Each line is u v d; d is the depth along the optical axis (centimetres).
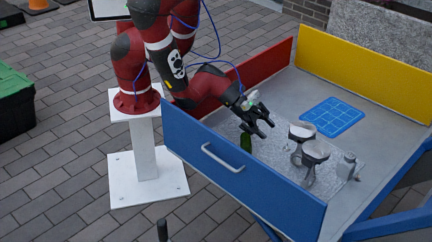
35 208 193.4
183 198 199.4
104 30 335.5
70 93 266.0
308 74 194.3
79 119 245.4
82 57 301.5
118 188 202.1
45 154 221.7
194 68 292.6
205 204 196.8
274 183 115.5
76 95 264.4
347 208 132.0
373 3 273.6
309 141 130.9
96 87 271.8
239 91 148.8
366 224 116.3
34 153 222.2
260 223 149.7
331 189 137.6
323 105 174.7
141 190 201.3
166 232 112.8
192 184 206.6
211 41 324.5
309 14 348.3
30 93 222.2
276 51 185.3
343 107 173.9
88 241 179.8
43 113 249.3
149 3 112.1
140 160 197.3
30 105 227.6
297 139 133.3
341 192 137.3
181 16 134.3
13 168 213.3
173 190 201.6
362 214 128.2
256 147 153.2
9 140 229.9
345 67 179.8
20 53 304.2
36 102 257.8
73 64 293.7
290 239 122.1
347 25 282.5
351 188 138.7
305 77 192.2
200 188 204.6
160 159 218.3
